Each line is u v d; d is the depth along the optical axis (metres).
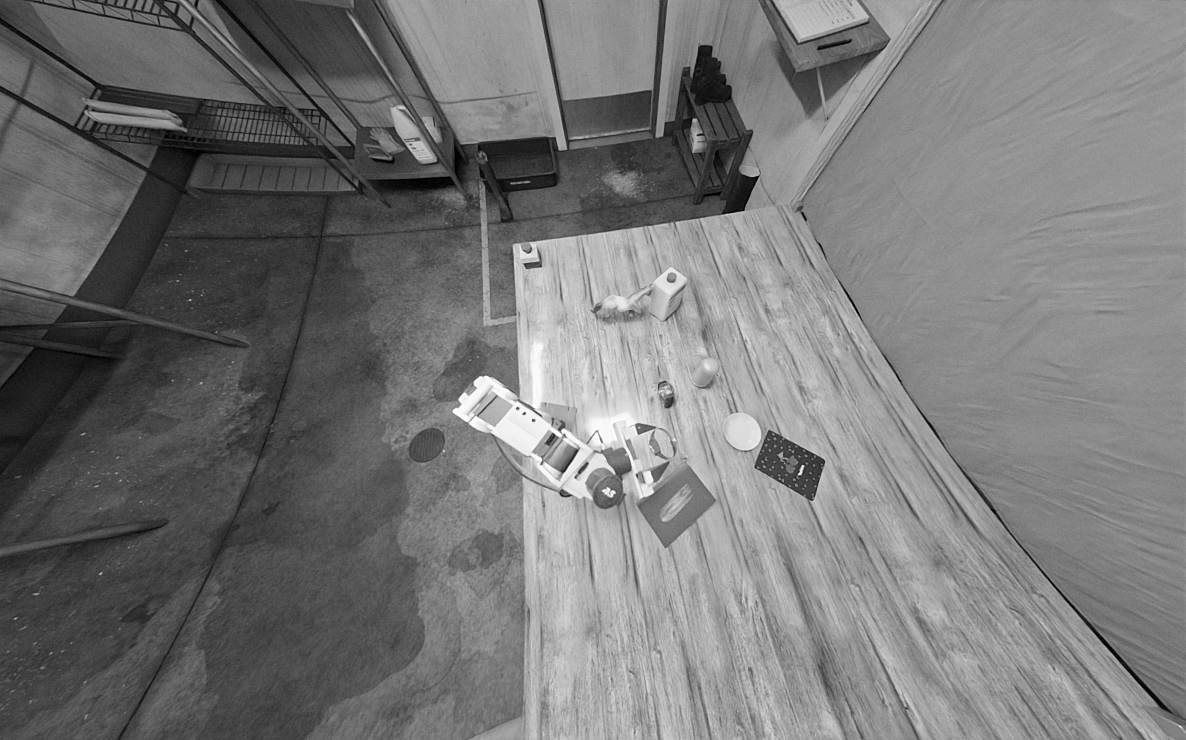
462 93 2.095
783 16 1.200
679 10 1.971
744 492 0.736
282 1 1.772
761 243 1.057
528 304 0.954
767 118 1.740
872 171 0.853
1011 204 0.629
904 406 0.825
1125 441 0.568
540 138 2.357
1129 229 0.534
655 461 0.763
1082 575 0.652
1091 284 0.566
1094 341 0.570
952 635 0.647
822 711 0.599
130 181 2.019
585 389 0.840
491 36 1.903
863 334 0.913
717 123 1.947
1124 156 0.537
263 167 2.296
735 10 1.940
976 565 0.692
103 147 1.944
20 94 1.859
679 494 0.711
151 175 2.092
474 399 0.422
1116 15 0.545
